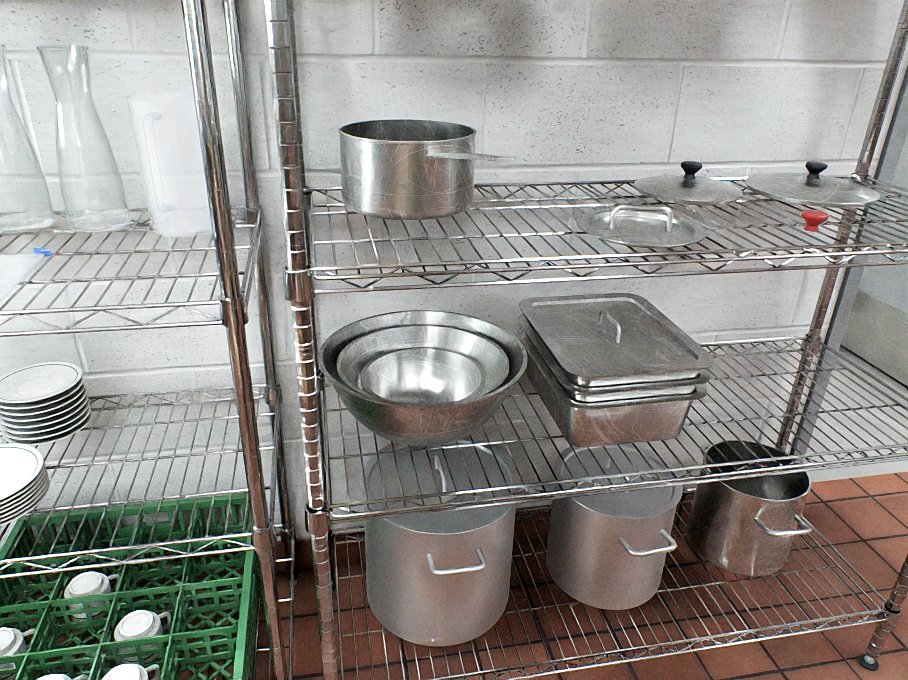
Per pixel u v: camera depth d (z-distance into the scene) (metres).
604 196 1.331
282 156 0.772
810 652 1.510
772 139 1.423
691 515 1.566
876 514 1.934
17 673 1.194
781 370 1.709
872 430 2.328
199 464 1.509
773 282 1.585
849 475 2.096
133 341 1.354
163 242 1.280
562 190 1.385
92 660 1.184
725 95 1.361
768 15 1.307
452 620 1.266
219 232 0.812
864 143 1.390
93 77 1.138
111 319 1.326
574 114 1.320
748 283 1.573
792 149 1.443
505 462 1.350
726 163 1.428
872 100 1.427
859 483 2.061
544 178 1.366
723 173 1.437
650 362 1.124
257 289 1.297
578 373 1.071
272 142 1.237
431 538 1.175
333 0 1.155
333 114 1.236
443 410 1.029
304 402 0.919
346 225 1.332
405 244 1.372
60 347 1.332
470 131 1.108
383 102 1.243
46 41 1.102
